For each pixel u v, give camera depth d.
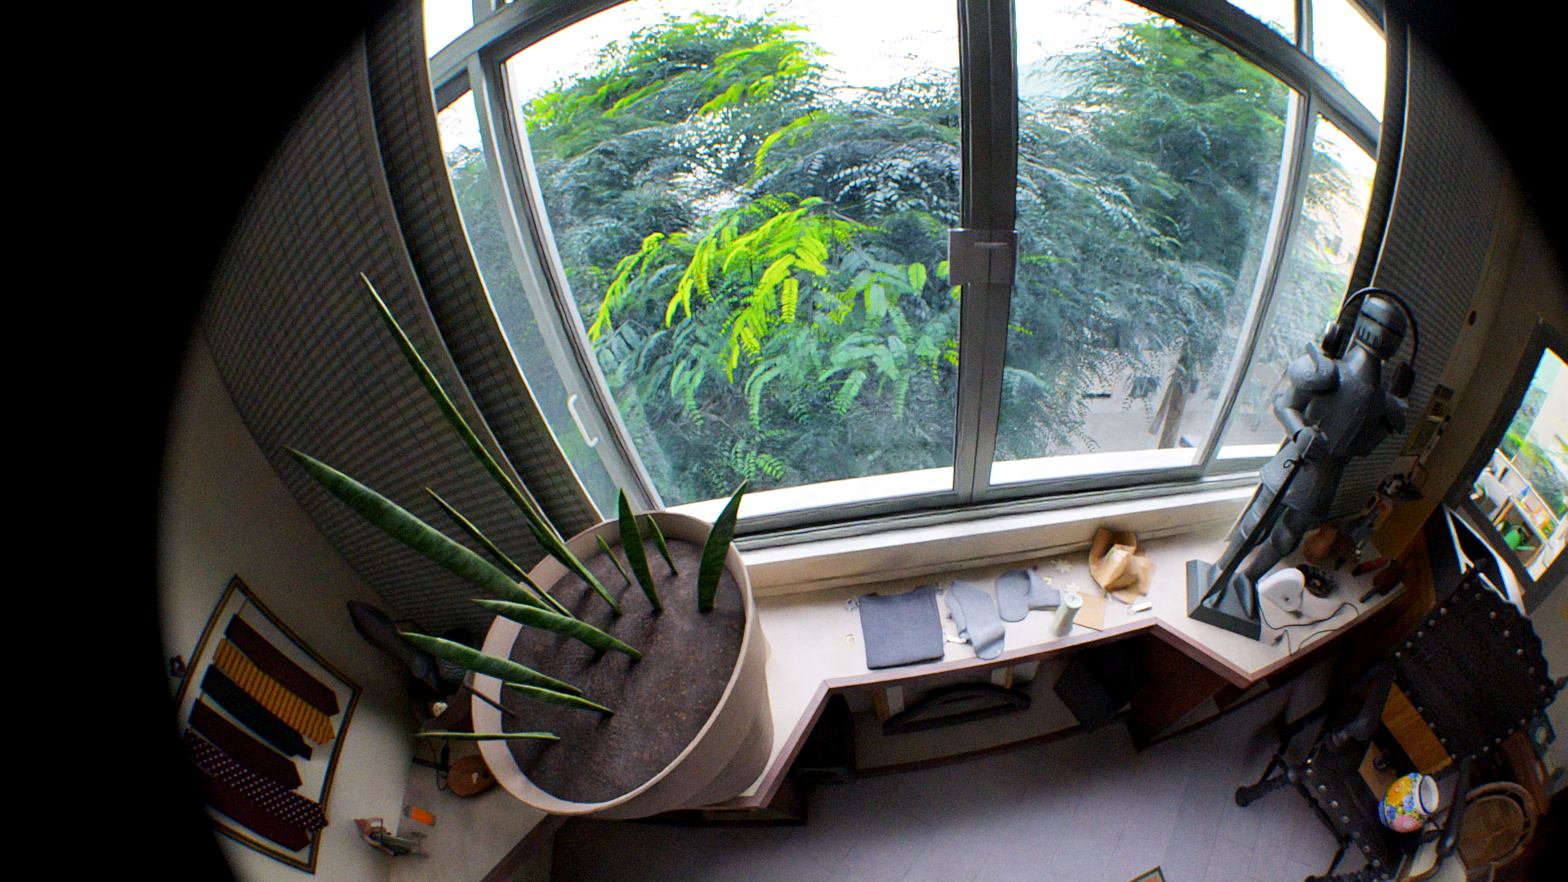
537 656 0.491
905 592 1.040
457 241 0.277
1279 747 1.134
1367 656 1.144
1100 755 1.364
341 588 0.509
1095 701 1.245
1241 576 0.881
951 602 0.992
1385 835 0.509
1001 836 1.207
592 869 1.072
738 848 1.203
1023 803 1.281
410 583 0.648
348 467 0.388
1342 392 0.446
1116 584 0.977
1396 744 0.692
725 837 1.229
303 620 0.361
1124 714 1.381
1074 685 1.337
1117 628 0.919
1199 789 1.188
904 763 1.345
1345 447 0.490
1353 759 0.733
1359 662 1.193
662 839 1.201
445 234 0.261
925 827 1.254
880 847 1.212
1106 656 1.258
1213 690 0.943
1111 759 1.345
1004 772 1.370
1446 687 0.509
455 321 0.354
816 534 0.963
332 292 0.185
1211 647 0.847
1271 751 1.206
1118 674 1.208
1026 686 1.513
